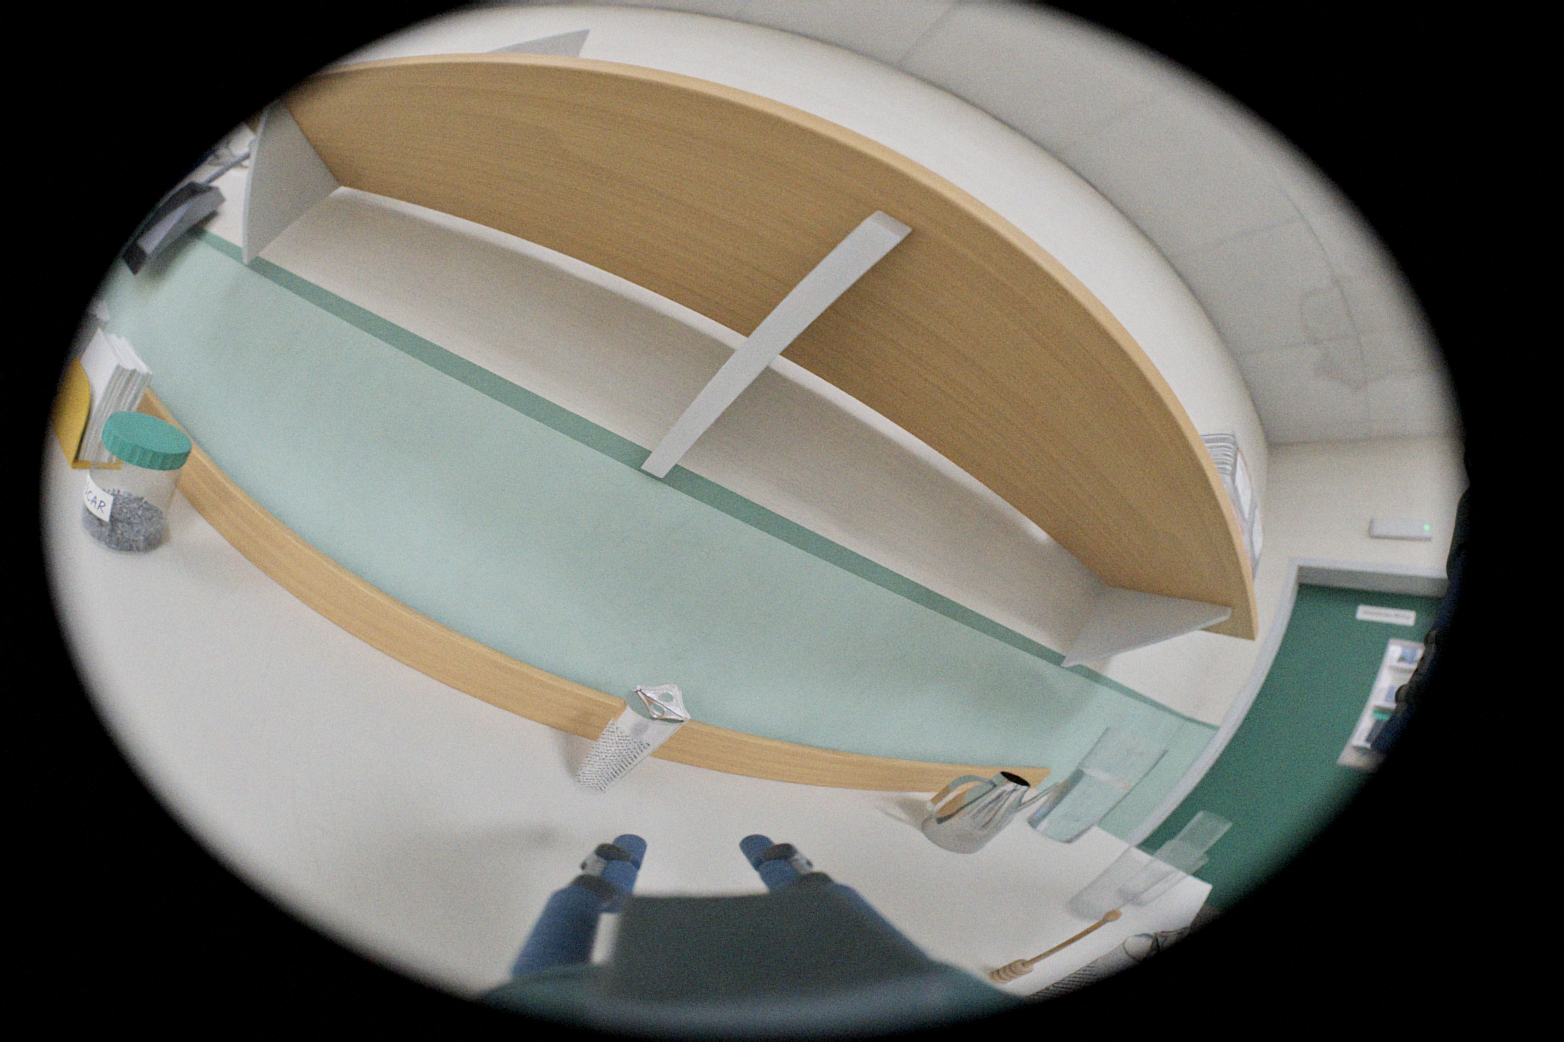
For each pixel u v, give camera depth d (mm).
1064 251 527
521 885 93
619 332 331
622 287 329
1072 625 508
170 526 131
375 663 224
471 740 209
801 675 384
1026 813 367
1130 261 632
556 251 286
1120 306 574
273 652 148
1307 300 410
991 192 481
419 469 288
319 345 244
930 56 361
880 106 426
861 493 396
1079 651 463
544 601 320
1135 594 442
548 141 133
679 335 346
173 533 131
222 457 210
